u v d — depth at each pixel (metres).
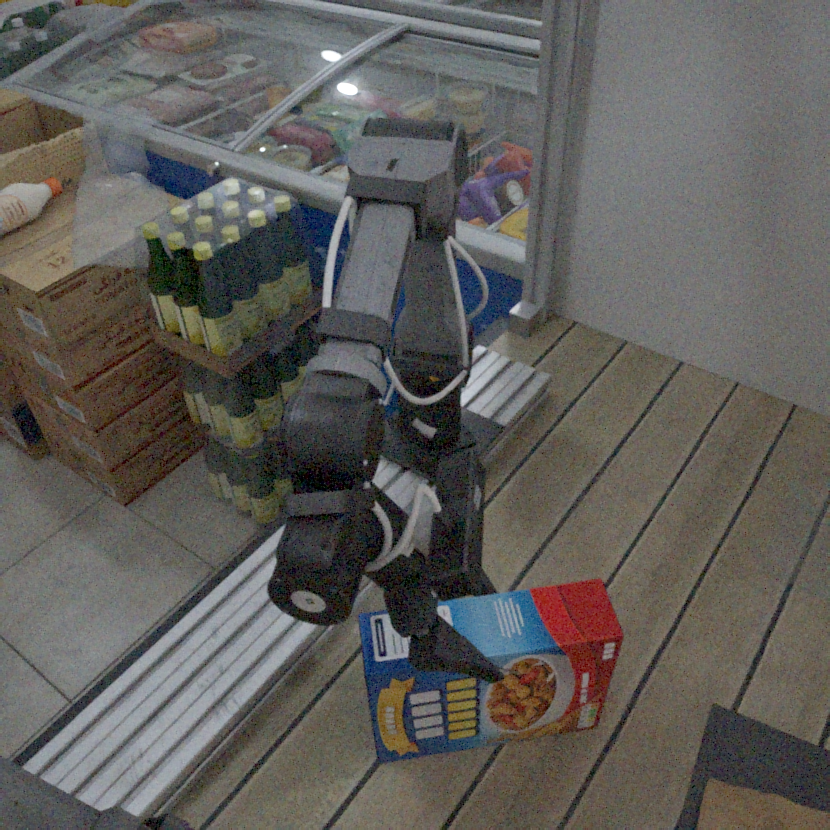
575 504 0.936
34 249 1.590
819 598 0.826
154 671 0.749
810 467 0.969
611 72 0.950
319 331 0.518
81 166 1.793
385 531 0.539
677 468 0.975
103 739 0.692
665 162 0.974
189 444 2.004
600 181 1.046
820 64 0.805
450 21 1.899
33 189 1.648
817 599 0.825
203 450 2.049
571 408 1.063
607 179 1.038
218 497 1.883
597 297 1.159
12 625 1.661
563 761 0.707
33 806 0.343
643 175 1.003
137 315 1.702
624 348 1.158
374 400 0.493
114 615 1.675
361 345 0.520
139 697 0.721
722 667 0.771
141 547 1.813
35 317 1.540
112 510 1.901
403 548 0.528
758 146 0.893
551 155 1.023
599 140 1.012
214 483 1.849
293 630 0.780
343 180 1.592
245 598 0.801
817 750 0.701
